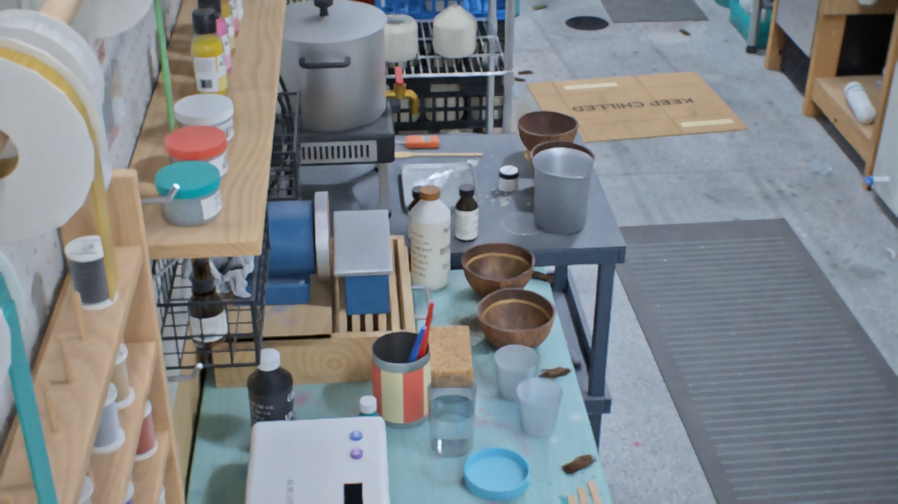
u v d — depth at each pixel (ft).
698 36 16.830
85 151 1.652
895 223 12.248
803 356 10.217
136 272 2.917
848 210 12.482
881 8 13.788
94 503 2.623
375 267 5.299
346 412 5.192
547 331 5.473
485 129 12.714
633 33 16.920
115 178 2.903
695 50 16.368
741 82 15.411
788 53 15.405
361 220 5.663
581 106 14.694
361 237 5.526
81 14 2.354
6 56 1.615
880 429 9.381
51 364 2.568
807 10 14.270
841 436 9.306
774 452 9.141
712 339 10.428
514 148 7.294
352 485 4.366
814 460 9.063
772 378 9.946
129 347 3.128
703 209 12.487
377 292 5.348
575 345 7.437
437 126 13.059
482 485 4.776
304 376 5.338
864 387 9.845
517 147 7.306
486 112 12.597
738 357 10.201
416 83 12.762
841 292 11.121
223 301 4.034
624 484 8.852
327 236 5.283
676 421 9.486
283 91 5.746
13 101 1.606
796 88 15.251
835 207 12.536
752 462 9.041
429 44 12.718
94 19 2.361
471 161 7.139
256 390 4.778
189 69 4.591
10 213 1.691
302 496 4.318
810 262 11.546
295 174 4.993
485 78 12.816
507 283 5.779
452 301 5.950
